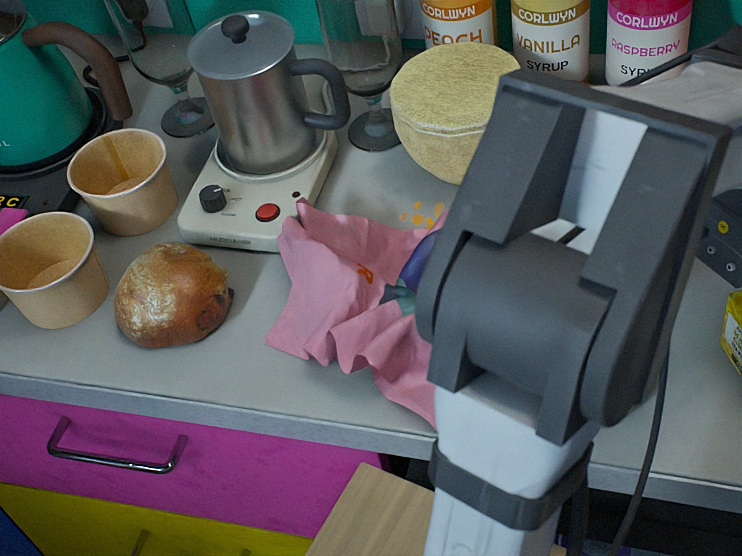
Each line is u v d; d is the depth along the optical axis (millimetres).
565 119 399
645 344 391
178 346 861
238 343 853
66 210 990
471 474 423
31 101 974
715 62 552
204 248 938
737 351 747
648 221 368
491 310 391
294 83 908
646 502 830
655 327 394
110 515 1124
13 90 961
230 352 848
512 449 407
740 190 678
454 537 441
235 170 968
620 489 741
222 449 922
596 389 371
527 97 400
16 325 908
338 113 920
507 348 390
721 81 497
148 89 1125
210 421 837
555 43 930
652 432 658
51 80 984
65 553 1263
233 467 945
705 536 813
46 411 959
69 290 866
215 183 959
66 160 1014
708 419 735
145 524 1117
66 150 1021
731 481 700
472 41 963
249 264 915
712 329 788
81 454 923
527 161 394
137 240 960
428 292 405
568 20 914
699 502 724
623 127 406
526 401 416
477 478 421
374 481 771
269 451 899
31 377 869
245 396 814
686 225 375
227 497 1002
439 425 428
